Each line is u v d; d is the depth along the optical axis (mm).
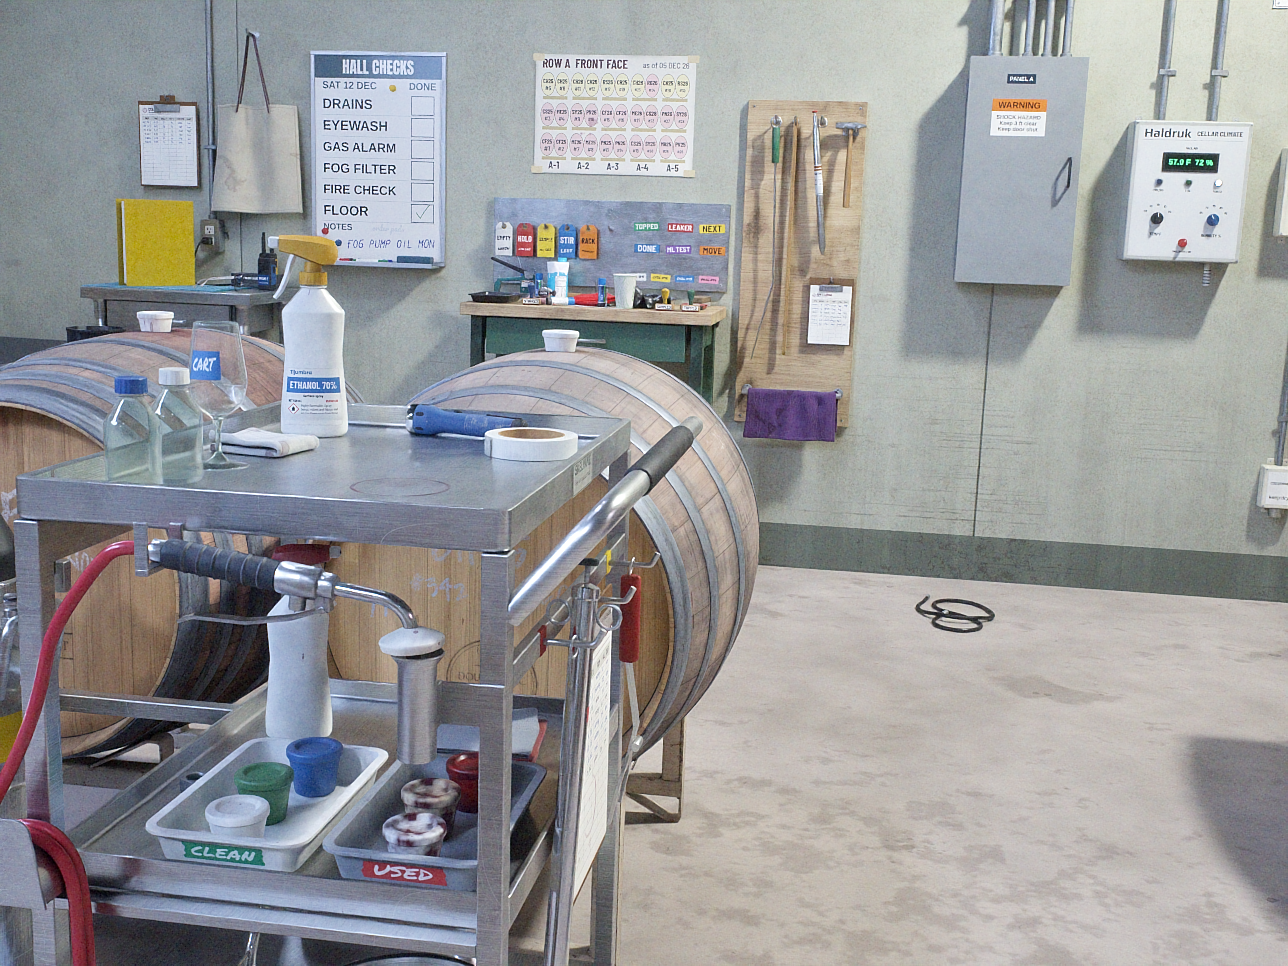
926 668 4023
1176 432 4847
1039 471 4946
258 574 1237
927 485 5020
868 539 5088
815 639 4268
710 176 4959
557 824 1416
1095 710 3716
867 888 2674
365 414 1890
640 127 4967
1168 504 4893
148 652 2218
